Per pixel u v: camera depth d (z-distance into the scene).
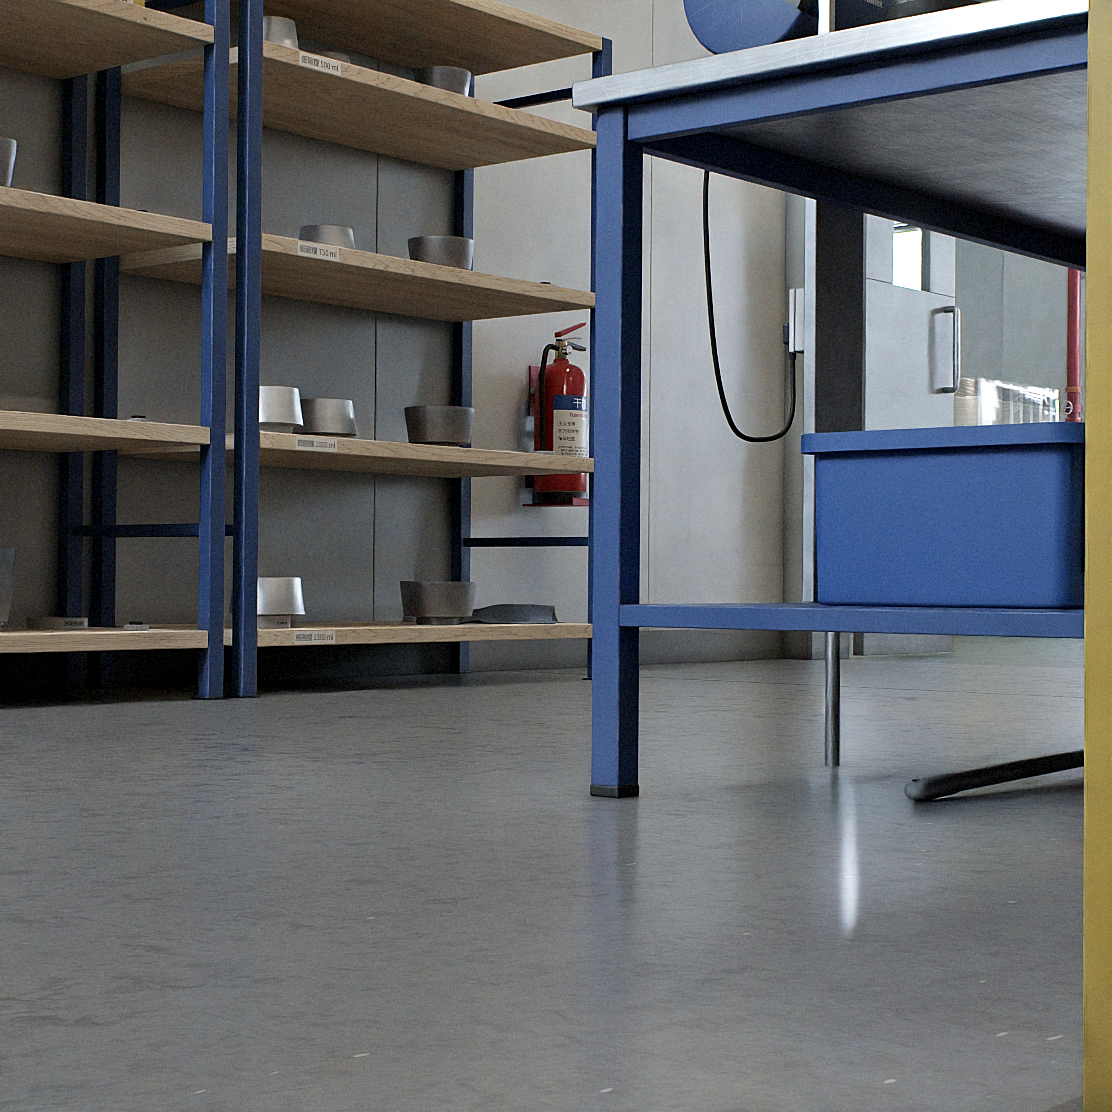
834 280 2.764
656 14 6.133
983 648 7.879
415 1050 1.078
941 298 7.148
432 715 3.729
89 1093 0.984
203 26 4.136
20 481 4.404
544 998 1.214
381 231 5.242
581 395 5.586
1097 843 0.925
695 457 6.278
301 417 4.460
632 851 1.877
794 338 2.771
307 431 4.691
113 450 4.537
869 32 2.113
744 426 6.479
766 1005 1.200
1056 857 1.862
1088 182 0.933
